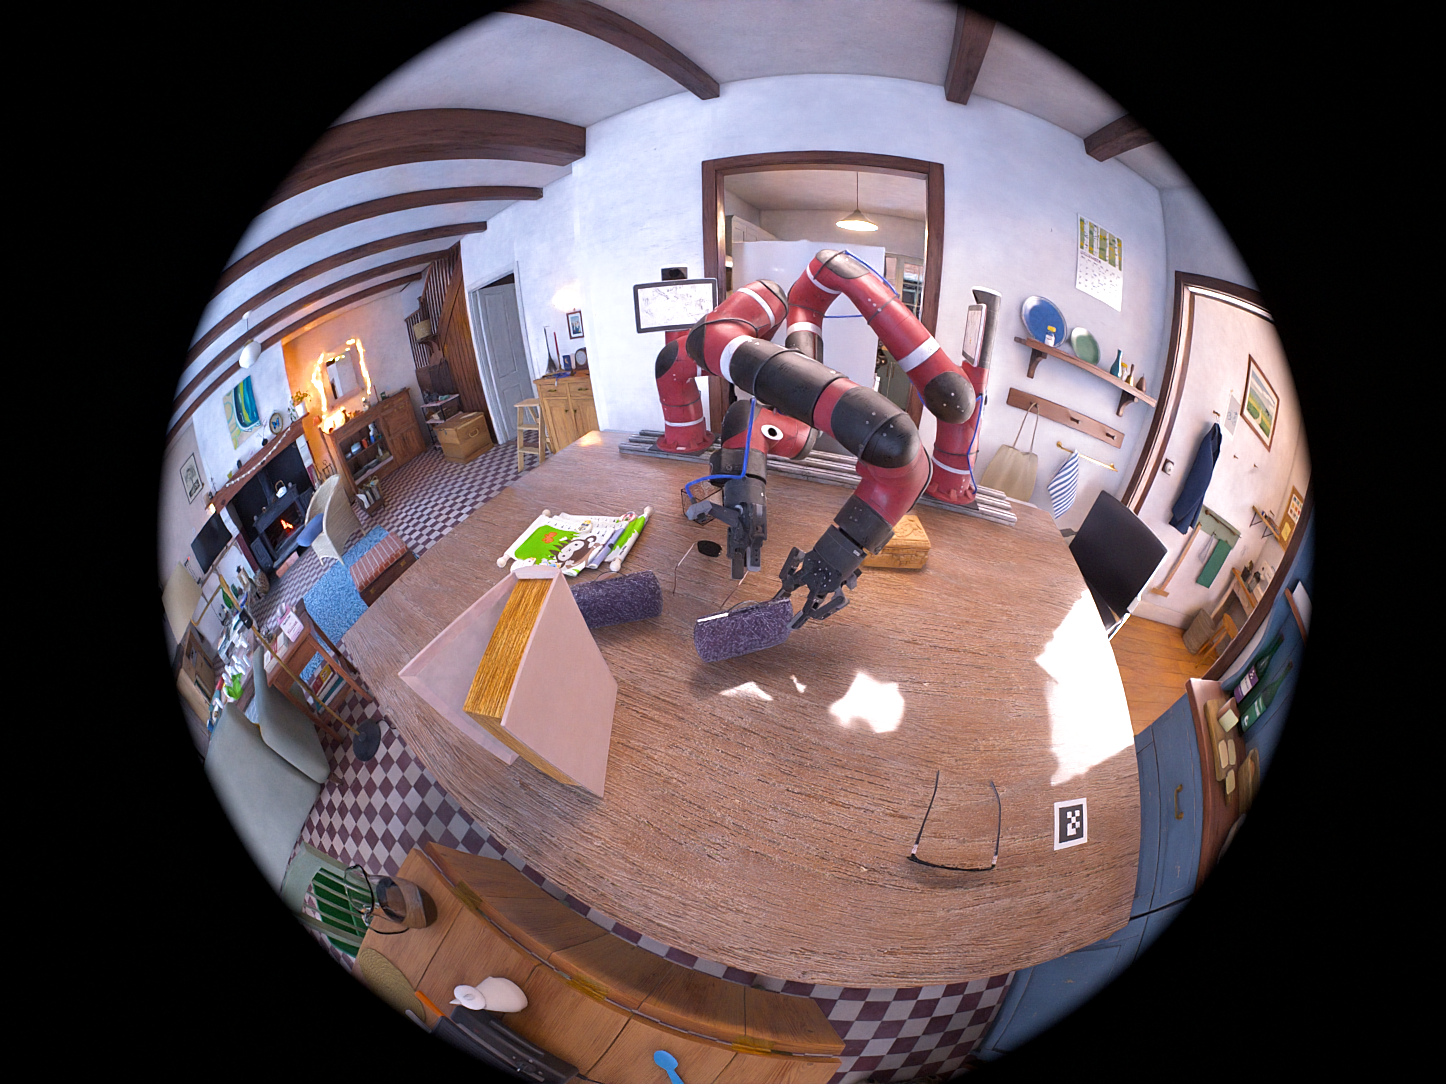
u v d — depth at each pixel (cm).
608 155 111.0
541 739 28.2
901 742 45.5
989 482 151.2
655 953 57.8
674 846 34.9
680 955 58.0
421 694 27.2
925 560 73.5
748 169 109.1
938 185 82.7
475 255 227.3
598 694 45.6
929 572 74.7
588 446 133.7
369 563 150.7
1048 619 60.3
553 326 260.5
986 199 77.4
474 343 299.6
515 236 207.5
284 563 183.4
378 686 46.3
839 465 109.5
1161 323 57.3
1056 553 77.9
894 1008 30.3
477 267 236.6
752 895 29.5
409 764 95.1
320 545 182.9
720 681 56.0
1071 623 58.2
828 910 26.9
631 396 211.5
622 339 188.3
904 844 32.8
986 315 62.8
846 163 92.0
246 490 122.5
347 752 84.1
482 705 25.1
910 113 60.4
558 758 30.6
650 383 201.3
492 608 35.5
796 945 23.1
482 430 357.3
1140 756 42.3
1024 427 134.5
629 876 30.8
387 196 62.2
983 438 148.2
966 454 85.1
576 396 254.7
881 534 50.1
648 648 61.1
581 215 140.6
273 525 176.6
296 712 63.3
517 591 36.7
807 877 31.1
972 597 67.9
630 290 166.8
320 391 219.4
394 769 89.9
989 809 33.7
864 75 50.4
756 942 23.8
